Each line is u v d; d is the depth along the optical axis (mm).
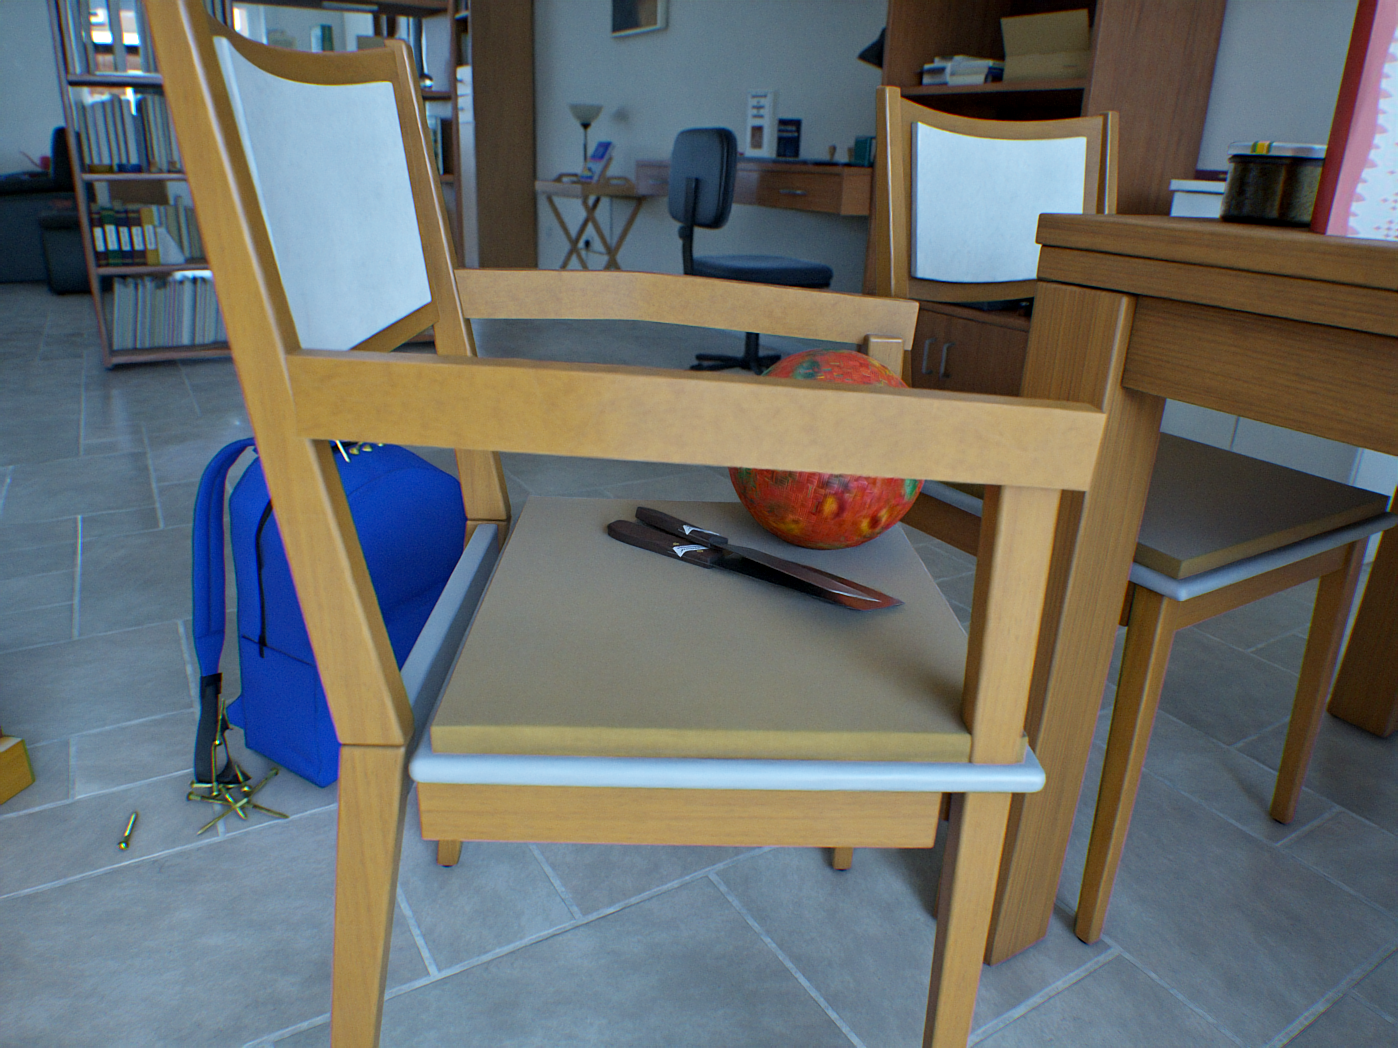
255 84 542
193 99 438
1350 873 1141
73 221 5106
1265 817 1243
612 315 901
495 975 964
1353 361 613
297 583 535
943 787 582
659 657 661
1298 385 647
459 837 609
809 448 495
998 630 554
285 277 539
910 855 1158
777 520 799
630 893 1082
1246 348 674
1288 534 952
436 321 870
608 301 896
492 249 6309
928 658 673
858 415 491
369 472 1210
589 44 5379
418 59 6761
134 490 2274
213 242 464
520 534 865
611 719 586
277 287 487
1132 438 802
